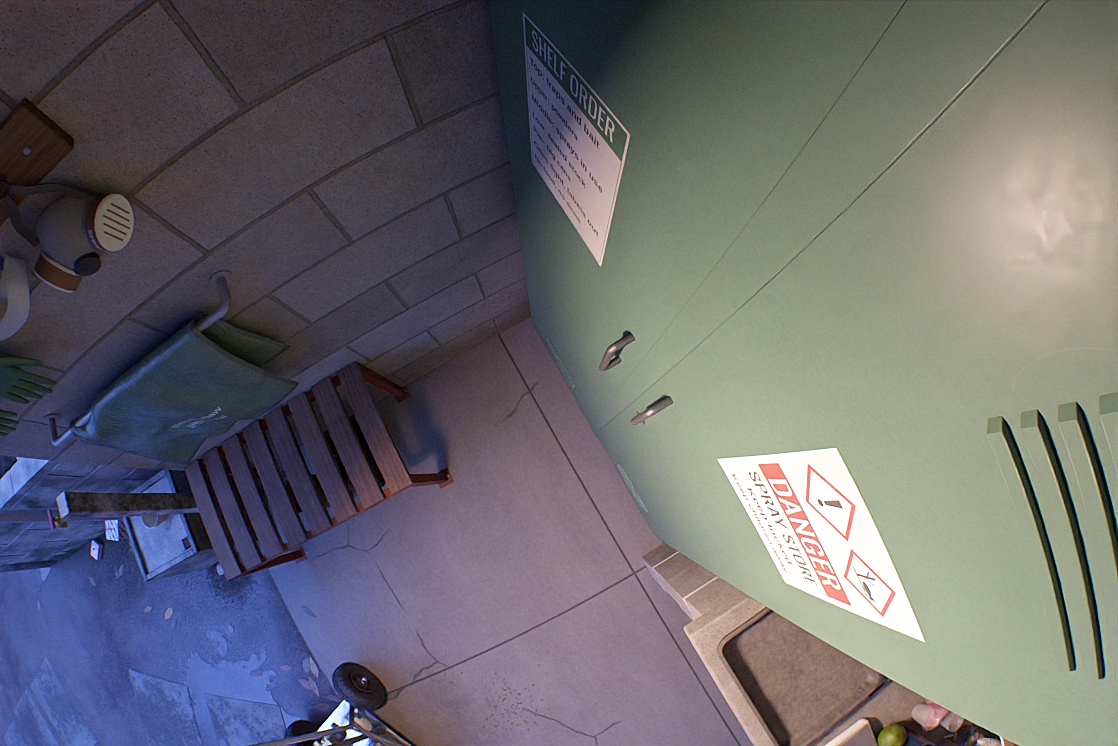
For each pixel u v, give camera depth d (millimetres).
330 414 1294
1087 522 122
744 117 239
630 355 739
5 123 222
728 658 820
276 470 1252
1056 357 124
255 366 868
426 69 578
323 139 589
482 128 761
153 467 1110
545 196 715
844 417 293
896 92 140
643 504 1456
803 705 792
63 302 474
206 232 592
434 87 618
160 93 361
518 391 1804
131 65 306
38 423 606
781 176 240
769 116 221
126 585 1541
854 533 339
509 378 1814
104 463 904
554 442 1765
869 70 145
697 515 851
